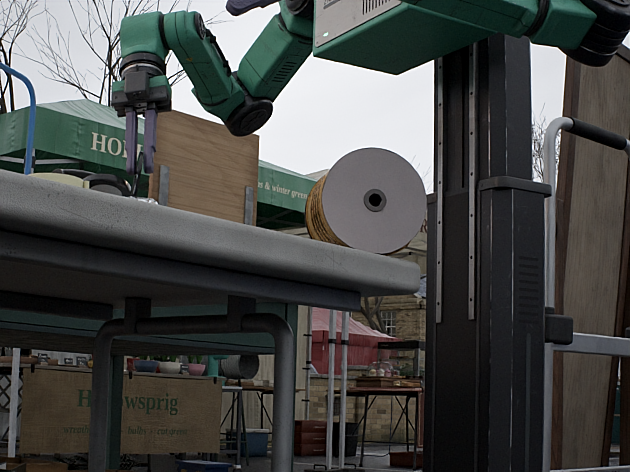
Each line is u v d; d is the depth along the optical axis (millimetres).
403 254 11748
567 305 2504
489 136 1488
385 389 9525
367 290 1293
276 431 1275
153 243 981
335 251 1191
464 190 1518
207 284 1102
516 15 1161
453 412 1483
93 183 1403
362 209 1302
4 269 1200
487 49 1510
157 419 7033
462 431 1461
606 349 1883
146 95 1481
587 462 2618
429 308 1560
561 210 2450
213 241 1037
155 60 1512
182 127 2288
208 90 1692
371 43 1508
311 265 1156
